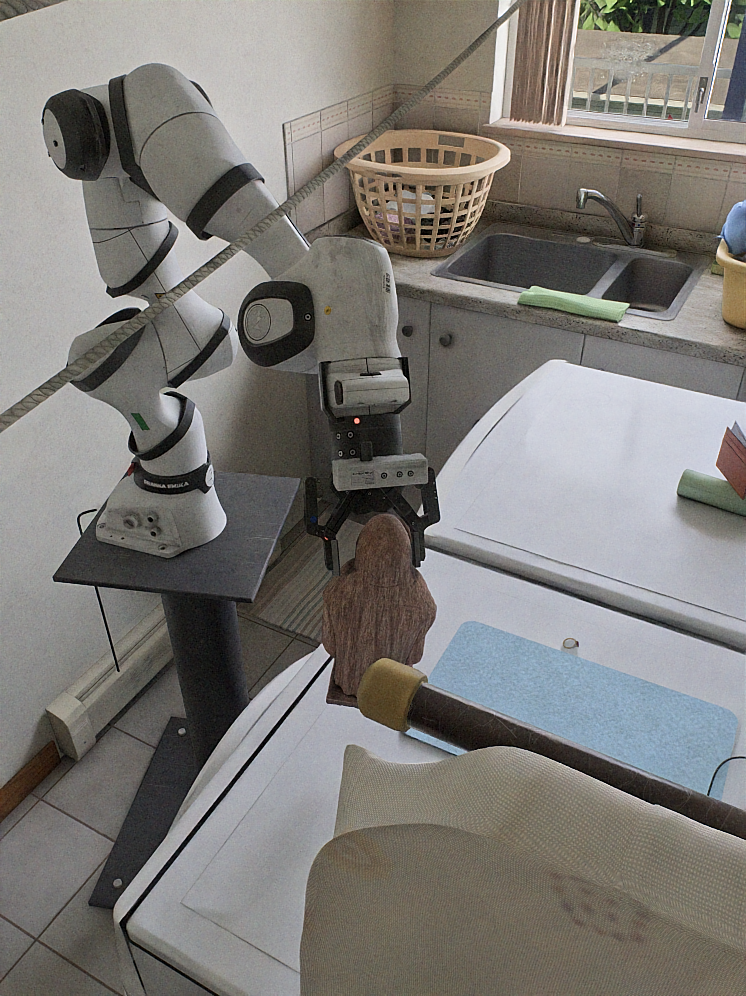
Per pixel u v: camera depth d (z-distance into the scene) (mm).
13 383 1692
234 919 849
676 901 350
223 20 1927
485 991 450
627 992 392
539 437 1569
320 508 3018
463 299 2247
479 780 401
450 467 1492
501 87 2594
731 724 1036
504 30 2494
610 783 396
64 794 2075
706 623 1178
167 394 1392
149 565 1398
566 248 2557
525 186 2641
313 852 907
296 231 1005
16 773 2026
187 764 2129
